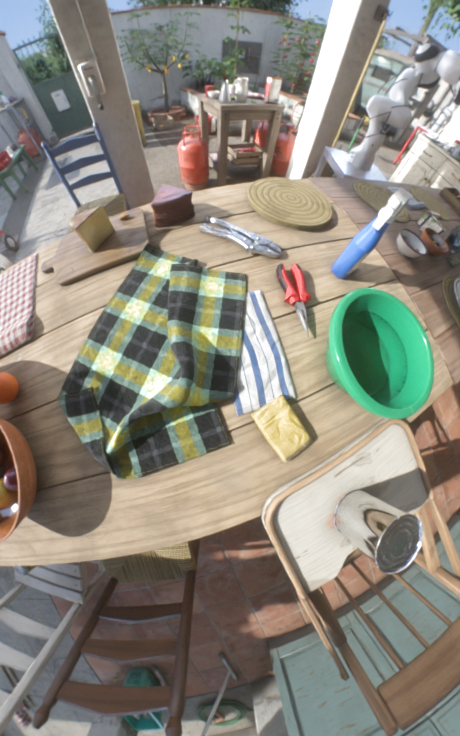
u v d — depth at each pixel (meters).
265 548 0.855
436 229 0.477
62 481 0.307
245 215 0.498
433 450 0.980
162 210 0.432
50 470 0.311
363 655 0.377
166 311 0.403
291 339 0.393
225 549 0.856
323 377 0.372
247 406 0.354
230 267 0.441
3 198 1.858
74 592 0.426
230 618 0.712
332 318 0.297
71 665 0.165
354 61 0.491
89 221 0.372
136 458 0.324
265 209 0.476
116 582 0.451
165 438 0.335
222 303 0.406
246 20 1.302
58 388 0.359
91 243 0.413
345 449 0.323
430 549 0.252
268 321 0.400
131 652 0.220
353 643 0.452
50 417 0.341
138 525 0.291
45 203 1.684
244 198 0.524
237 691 0.501
